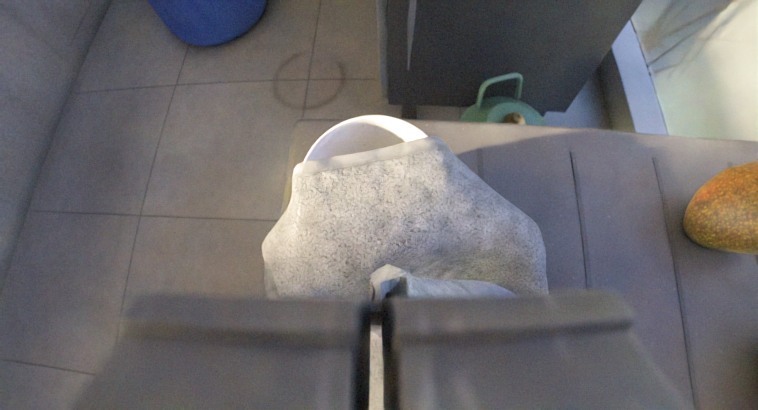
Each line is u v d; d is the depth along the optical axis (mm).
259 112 990
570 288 263
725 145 294
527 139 305
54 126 1016
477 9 589
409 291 119
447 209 212
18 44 875
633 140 300
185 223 897
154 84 1051
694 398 230
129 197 930
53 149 1001
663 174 288
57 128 1026
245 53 1064
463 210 213
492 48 674
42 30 941
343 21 1083
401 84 799
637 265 265
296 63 1038
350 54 1038
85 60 1113
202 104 1012
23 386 778
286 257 220
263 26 1096
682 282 258
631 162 293
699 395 230
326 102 986
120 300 840
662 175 288
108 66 1094
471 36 650
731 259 261
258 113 989
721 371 234
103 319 826
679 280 258
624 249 270
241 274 849
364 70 1016
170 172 947
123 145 986
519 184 292
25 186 927
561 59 679
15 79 875
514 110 705
